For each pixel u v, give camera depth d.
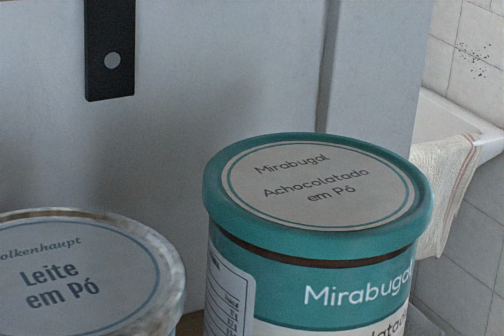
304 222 0.409
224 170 0.445
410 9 0.555
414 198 0.433
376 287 0.419
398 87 0.575
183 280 0.389
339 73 0.550
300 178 0.443
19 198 0.499
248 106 0.544
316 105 0.567
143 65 0.501
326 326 0.420
